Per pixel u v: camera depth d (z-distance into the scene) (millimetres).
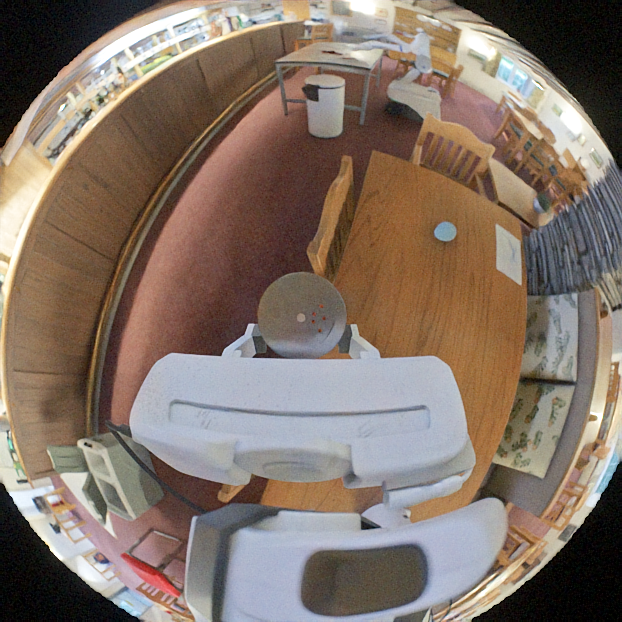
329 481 505
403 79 1209
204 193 1566
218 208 1523
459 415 97
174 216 1548
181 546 934
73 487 1093
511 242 591
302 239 1429
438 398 108
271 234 1449
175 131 1321
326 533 52
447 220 616
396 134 1601
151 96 811
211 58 953
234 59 1194
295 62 1014
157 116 1026
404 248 605
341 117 1410
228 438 93
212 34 759
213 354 1333
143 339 1379
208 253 1456
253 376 127
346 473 102
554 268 680
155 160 1314
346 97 1770
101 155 779
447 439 87
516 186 996
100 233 1116
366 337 569
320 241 520
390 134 1601
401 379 122
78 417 1089
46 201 499
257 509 55
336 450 84
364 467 83
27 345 579
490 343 539
